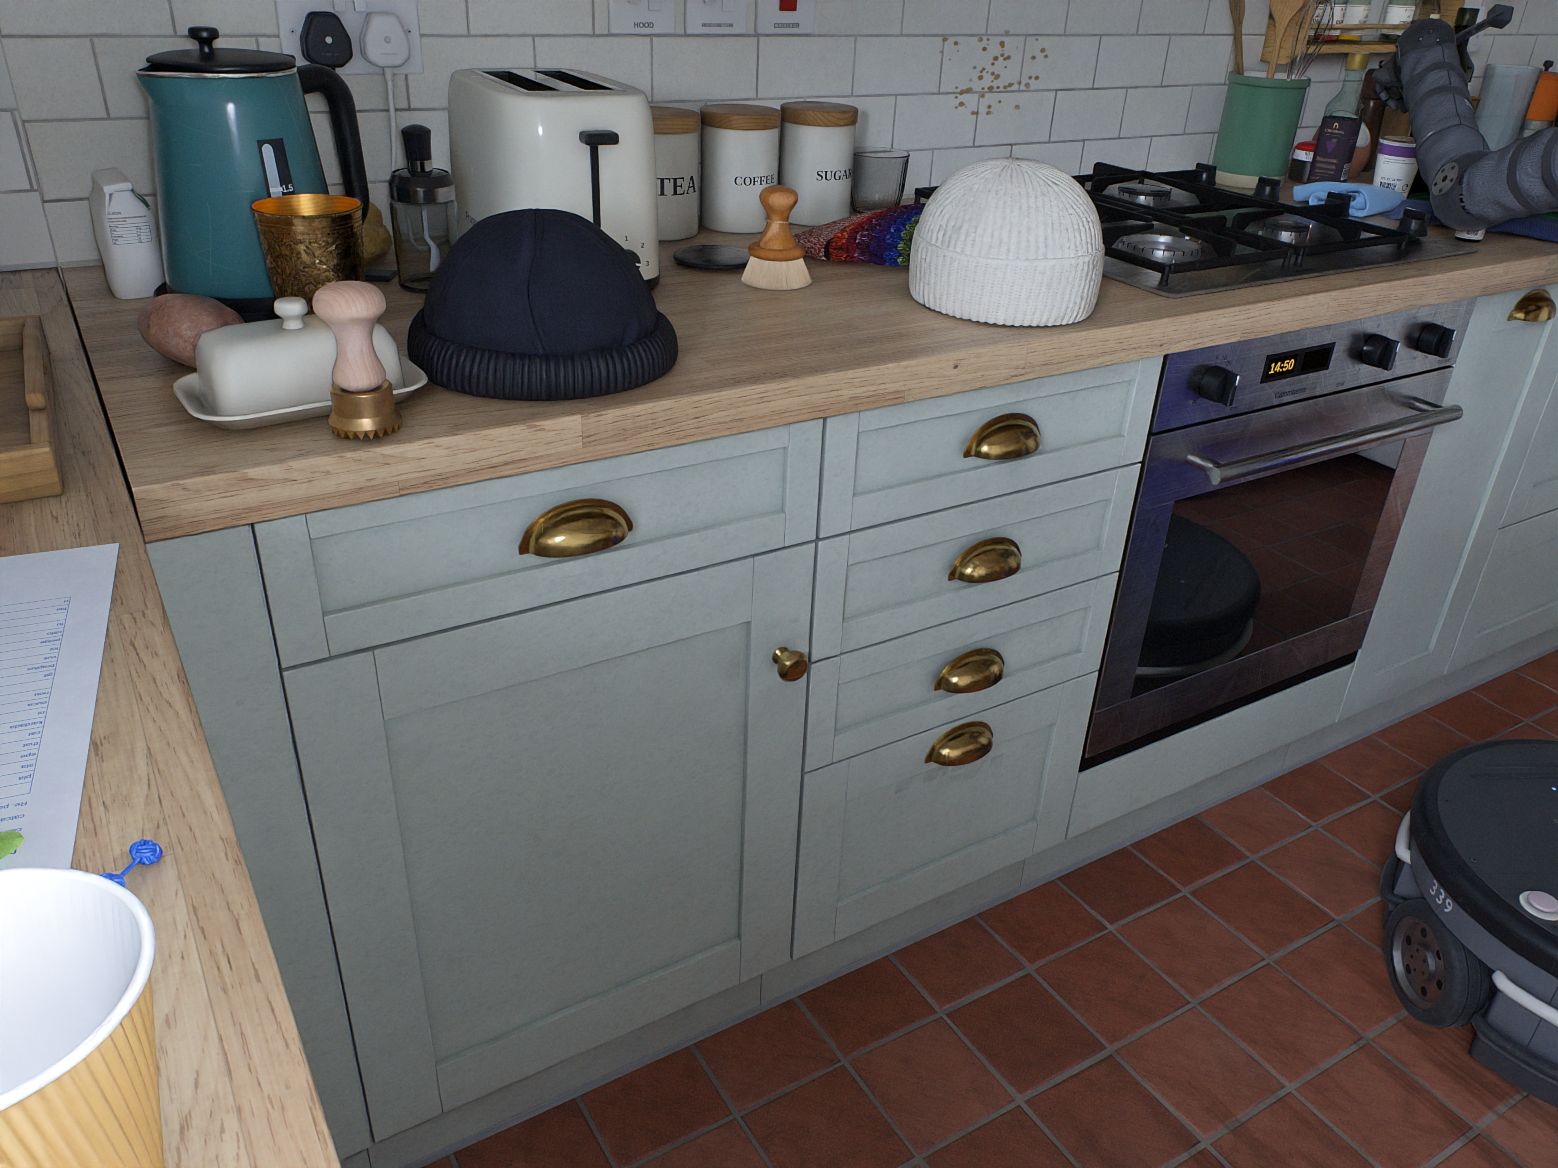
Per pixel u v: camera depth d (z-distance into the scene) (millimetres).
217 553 857
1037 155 1826
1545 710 2280
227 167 993
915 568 1262
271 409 868
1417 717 2236
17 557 683
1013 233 1138
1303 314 1347
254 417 849
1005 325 1181
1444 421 1570
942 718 1387
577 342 938
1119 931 1718
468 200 1233
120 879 451
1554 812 1582
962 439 1215
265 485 815
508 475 909
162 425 864
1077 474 1322
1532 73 2300
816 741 1288
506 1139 1384
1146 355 1236
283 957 1043
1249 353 1384
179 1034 402
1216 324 1274
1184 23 1865
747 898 1344
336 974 1083
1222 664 1664
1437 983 1548
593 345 947
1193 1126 1440
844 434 1118
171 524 793
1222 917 1752
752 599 1150
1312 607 1853
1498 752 1697
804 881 1385
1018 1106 1453
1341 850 1895
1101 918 1742
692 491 1065
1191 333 1258
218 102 974
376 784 1015
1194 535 1921
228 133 984
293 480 823
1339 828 1943
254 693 920
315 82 1084
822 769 1314
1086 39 1778
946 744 1397
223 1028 405
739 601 1141
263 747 944
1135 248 1419
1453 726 2215
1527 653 2409
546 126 1098
